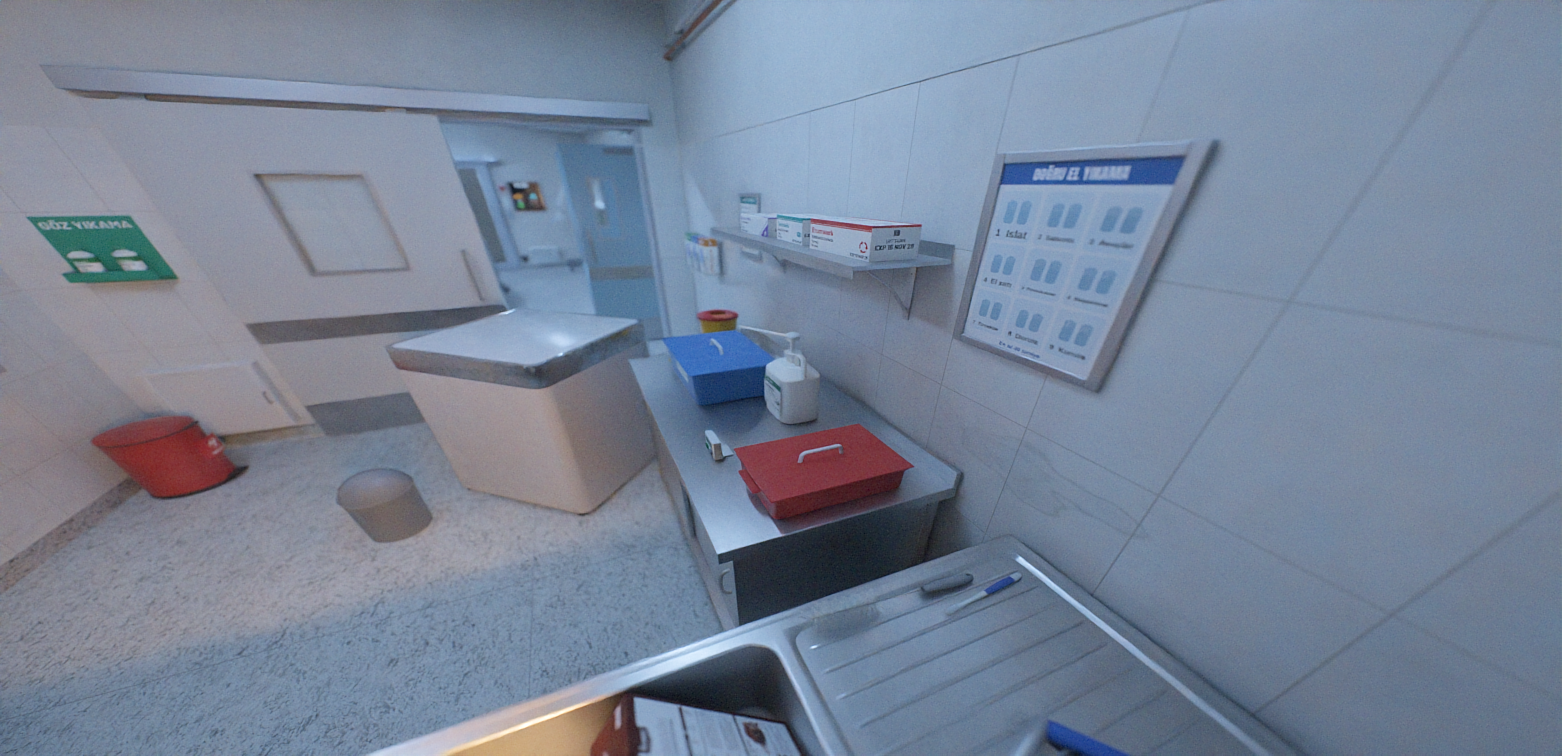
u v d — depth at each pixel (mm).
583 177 3622
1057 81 715
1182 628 747
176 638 1566
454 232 2495
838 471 1079
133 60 1843
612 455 2215
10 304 1998
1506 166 399
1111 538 821
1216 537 671
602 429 2105
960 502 1176
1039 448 914
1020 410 934
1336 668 584
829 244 1083
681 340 1792
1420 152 436
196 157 2005
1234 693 700
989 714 664
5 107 1789
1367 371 500
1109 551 831
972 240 938
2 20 1689
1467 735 499
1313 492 563
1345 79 465
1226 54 539
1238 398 607
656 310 4425
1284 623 622
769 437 1376
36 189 1922
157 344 2324
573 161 3542
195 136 1972
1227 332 601
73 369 2171
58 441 2037
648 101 2556
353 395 2732
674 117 2642
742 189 1986
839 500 1080
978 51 824
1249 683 678
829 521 1034
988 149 854
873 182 1178
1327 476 549
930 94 944
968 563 922
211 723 1321
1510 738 473
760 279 2053
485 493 2306
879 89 1071
